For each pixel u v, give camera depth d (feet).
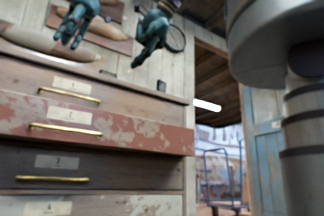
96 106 2.740
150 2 6.968
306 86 1.371
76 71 2.665
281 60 1.639
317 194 1.150
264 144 7.357
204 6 7.724
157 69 6.429
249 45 1.478
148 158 2.964
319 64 1.344
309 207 1.171
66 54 4.821
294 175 1.280
